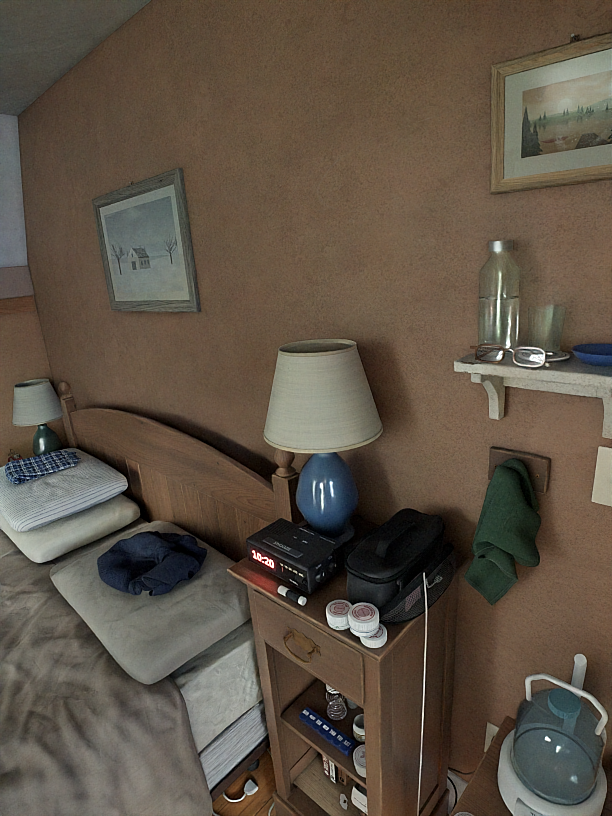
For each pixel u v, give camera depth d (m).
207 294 1.510
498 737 1.053
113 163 1.680
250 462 1.601
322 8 0.970
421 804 1.223
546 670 1.042
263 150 1.191
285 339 1.325
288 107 1.102
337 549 1.038
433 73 0.860
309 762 1.431
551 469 0.918
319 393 0.978
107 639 1.216
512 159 0.804
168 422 1.913
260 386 1.455
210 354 1.587
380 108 0.950
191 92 1.309
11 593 1.502
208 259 1.459
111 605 1.301
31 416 2.429
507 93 0.778
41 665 1.203
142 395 2.005
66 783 0.911
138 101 1.484
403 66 0.893
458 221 0.909
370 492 1.264
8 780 0.892
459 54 0.819
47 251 2.296
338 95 1.005
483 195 0.864
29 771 0.912
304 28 1.013
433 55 0.850
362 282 1.100
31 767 0.919
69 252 2.125
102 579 1.387
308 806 1.307
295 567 0.995
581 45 0.682
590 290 0.788
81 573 1.459
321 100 1.037
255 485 1.391
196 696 1.188
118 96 1.551
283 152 1.149
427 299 1.000
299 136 1.104
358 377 1.015
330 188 1.087
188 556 1.395
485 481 1.024
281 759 1.279
